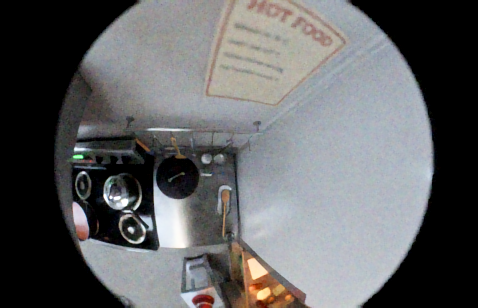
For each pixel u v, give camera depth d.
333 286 0.166
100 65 0.109
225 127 0.511
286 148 0.402
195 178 0.750
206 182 0.782
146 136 0.494
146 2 0.052
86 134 0.317
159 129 0.353
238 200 0.853
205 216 0.735
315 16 0.096
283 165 0.416
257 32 0.141
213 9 0.098
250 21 0.120
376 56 0.106
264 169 0.534
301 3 0.080
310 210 0.297
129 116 0.312
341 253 0.185
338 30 0.107
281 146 0.426
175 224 0.661
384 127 0.132
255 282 0.724
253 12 0.105
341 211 0.212
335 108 0.229
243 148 0.761
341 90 0.206
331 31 0.114
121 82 0.180
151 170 0.700
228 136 0.612
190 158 0.777
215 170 0.817
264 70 0.228
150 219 0.611
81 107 0.125
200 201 0.745
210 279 0.870
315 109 0.284
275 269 0.406
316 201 0.282
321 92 0.258
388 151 0.128
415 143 0.079
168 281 1.107
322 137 0.271
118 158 0.468
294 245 0.334
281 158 0.427
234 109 0.385
